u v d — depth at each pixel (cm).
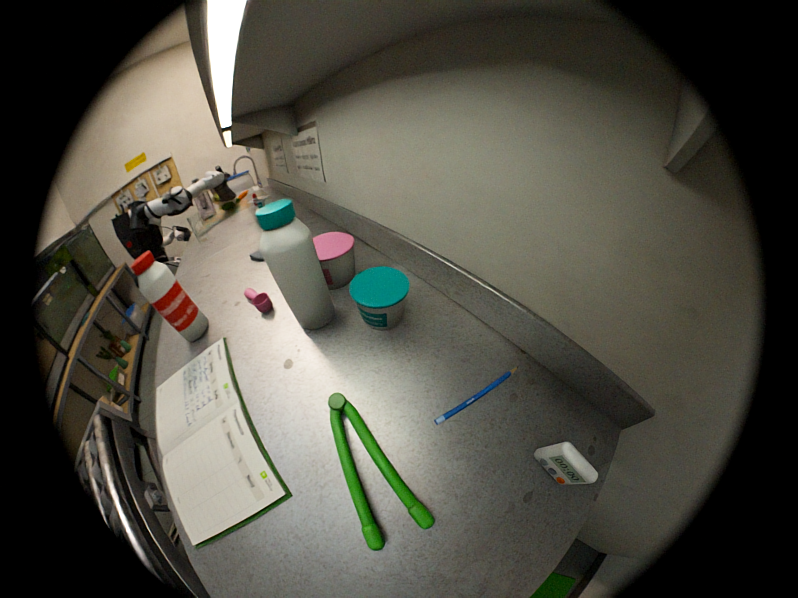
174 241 155.0
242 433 18.3
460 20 8.1
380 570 9.3
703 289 5.4
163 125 72.5
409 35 12.5
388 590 7.3
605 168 10.3
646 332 12.4
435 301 36.3
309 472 17.2
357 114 29.5
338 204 55.1
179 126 88.4
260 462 16.4
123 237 42.8
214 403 20.2
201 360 25.4
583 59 5.0
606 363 18.0
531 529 10.9
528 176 17.1
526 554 8.6
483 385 25.1
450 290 35.5
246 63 10.9
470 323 32.6
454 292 34.9
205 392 21.2
